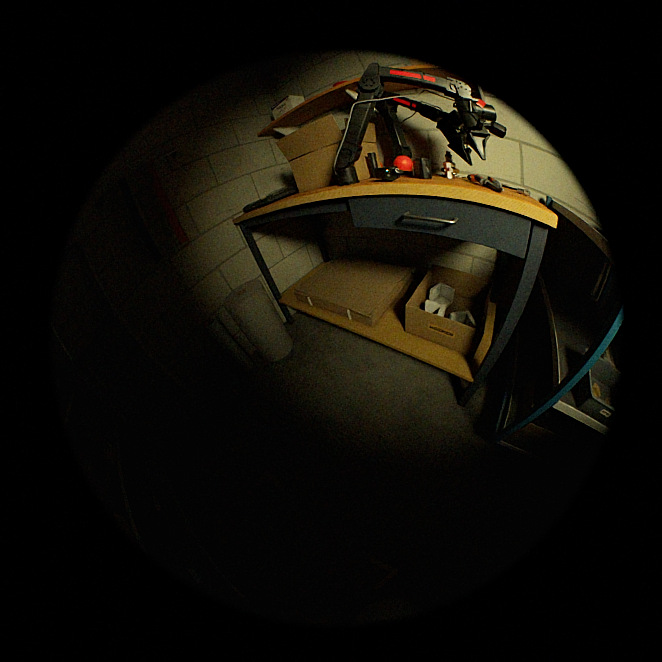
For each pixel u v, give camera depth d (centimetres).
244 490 72.3
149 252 60.6
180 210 64.4
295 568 41.4
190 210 69.0
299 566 42.3
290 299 129.5
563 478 26.4
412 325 81.1
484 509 42.0
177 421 80.6
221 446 91.8
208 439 96.1
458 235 34.4
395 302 102.2
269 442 89.8
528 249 24.0
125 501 24.0
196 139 45.7
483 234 29.8
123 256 48.6
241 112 50.7
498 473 50.2
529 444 41.2
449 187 26.8
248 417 102.6
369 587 30.5
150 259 62.5
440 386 88.4
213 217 81.3
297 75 34.8
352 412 92.2
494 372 82.4
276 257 126.0
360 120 29.6
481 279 77.3
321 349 125.1
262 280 124.7
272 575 37.6
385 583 30.8
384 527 51.8
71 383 28.0
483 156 23.4
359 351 116.7
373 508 59.0
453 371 67.7
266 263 121.8
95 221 24.9
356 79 25.1
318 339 131.7
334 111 56.7
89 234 24.9
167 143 34.3
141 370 73.4
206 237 83.6
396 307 99.4
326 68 28.0
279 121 57.1
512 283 73.0
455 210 30.6
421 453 70.1
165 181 48.6
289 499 67.6
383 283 103.0
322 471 75.2
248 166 79.5
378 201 41.0
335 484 69.9
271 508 65.0
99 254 35.3
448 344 73.5
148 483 50.6
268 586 31.9
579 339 27.7
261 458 84.1
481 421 69.5
